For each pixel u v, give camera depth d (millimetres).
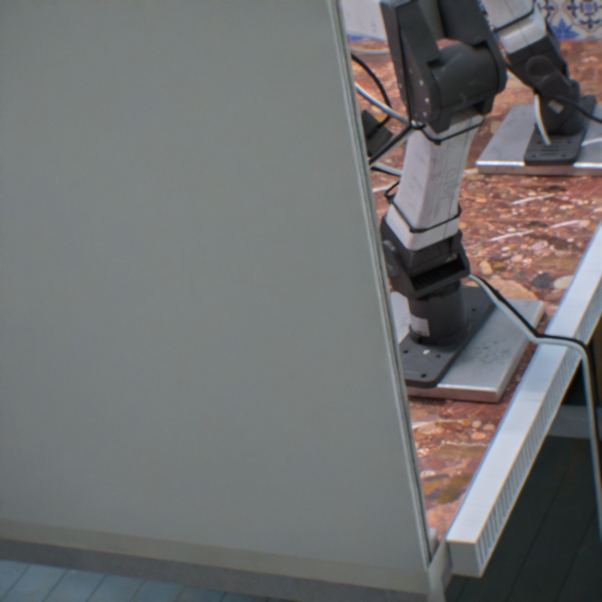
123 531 1747
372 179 2362
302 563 1681
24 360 1673
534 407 1827
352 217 1436
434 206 1803
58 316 1625
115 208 1529
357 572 1659
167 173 1486
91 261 1573
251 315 1533
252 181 1456
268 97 1405
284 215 1461
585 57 2600
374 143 1962
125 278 1568
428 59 1650
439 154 1732
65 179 1533
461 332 1907
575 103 2276
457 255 1900
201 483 1668
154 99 1450
